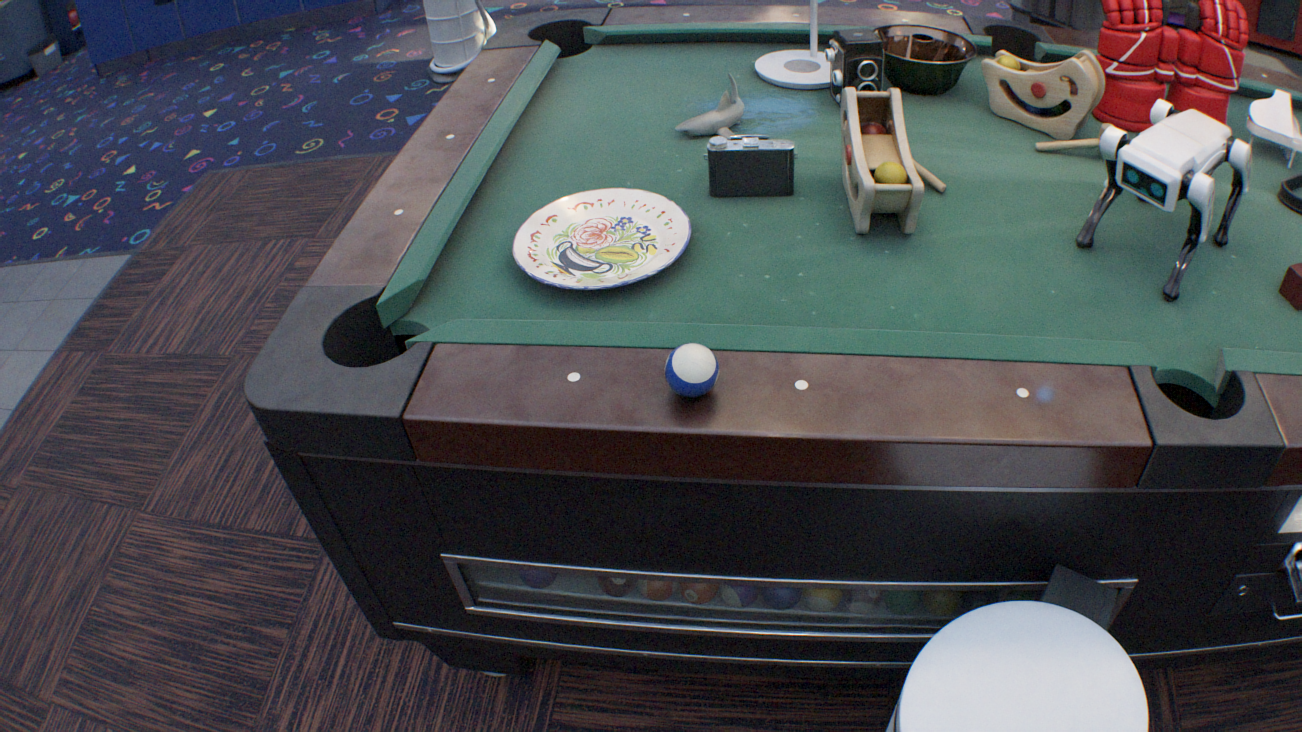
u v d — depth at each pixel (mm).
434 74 3731
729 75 1499
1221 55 1282
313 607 1681
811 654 1200
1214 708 1306
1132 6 1291
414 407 933
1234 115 1500
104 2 4644
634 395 921
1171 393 1128
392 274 1132
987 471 861
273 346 1034
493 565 1132
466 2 3503
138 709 1476
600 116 1527
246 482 1959
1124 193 1250
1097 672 828
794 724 1437
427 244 1177
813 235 1193
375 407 935
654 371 946
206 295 2596
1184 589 1009
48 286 2820
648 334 994
